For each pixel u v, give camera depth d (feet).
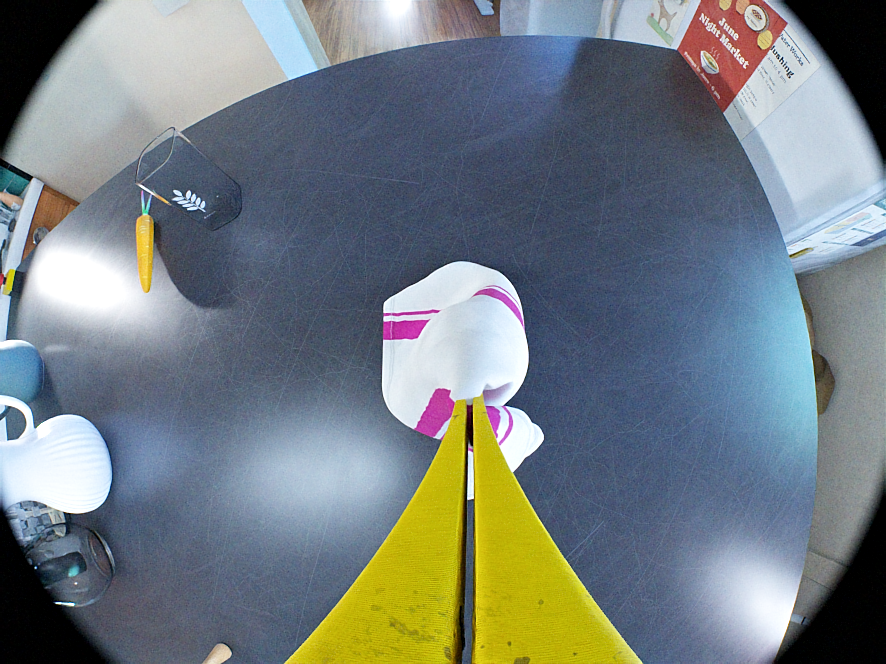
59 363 1.178
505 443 0.429
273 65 2.111
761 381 0.848
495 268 1.003
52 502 0.639
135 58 1.383
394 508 0.914
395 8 5.289
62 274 1.295
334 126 1.162
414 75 1.177
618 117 1.062
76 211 1.384
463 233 1.031
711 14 0.912
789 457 0.776
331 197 1.101
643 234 0.977
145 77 1.623
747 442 0.820
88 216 1.336
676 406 0.879
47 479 0.631
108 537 0.971
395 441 0.948
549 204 1.022
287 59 2.256
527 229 1.015
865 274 1.430
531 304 0.976
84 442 0.874
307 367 1.008
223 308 1.075
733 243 0.938
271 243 1.096
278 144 1.180
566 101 1.091
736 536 0.759
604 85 1.095
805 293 2.372
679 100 1.059
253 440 0.986
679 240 0.962
